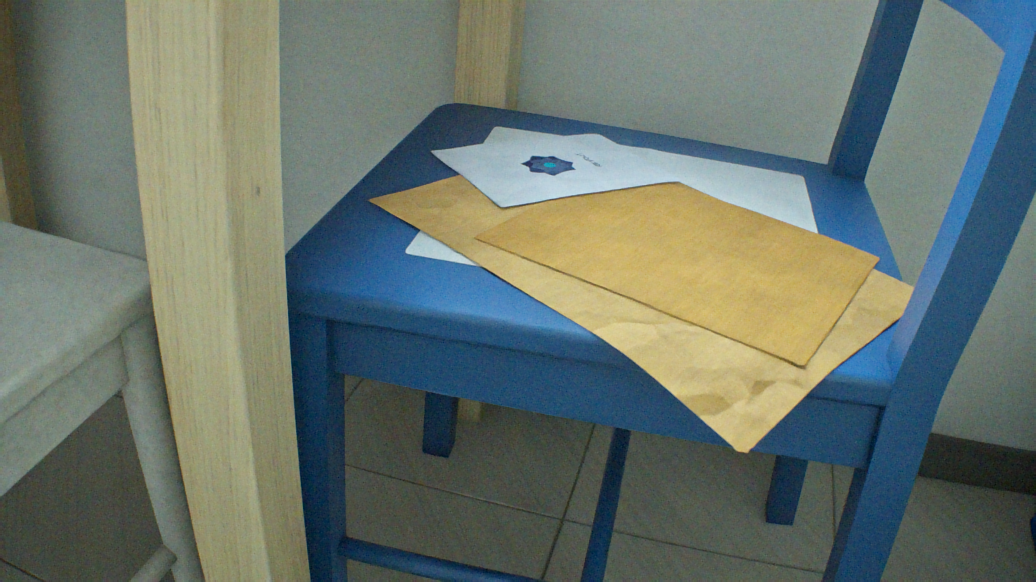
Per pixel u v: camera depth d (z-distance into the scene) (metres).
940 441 1.089
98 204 1.306
